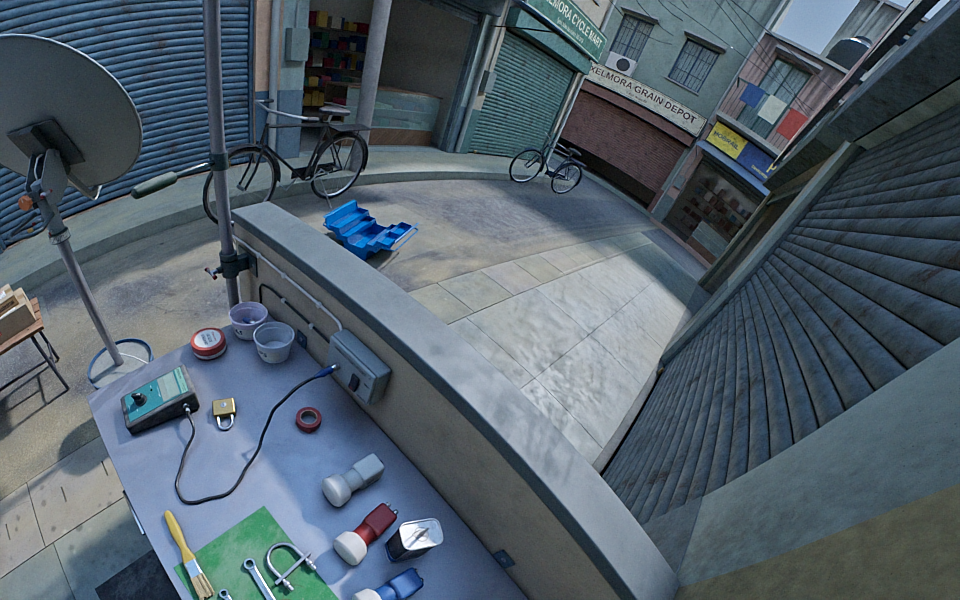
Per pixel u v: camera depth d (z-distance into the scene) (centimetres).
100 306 199.4
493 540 65.1
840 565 14.1
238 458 71.2
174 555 60.9
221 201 64.9
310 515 67.2
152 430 72.2
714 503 47.6
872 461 13.9
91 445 153.0
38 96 40.9
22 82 35.3
